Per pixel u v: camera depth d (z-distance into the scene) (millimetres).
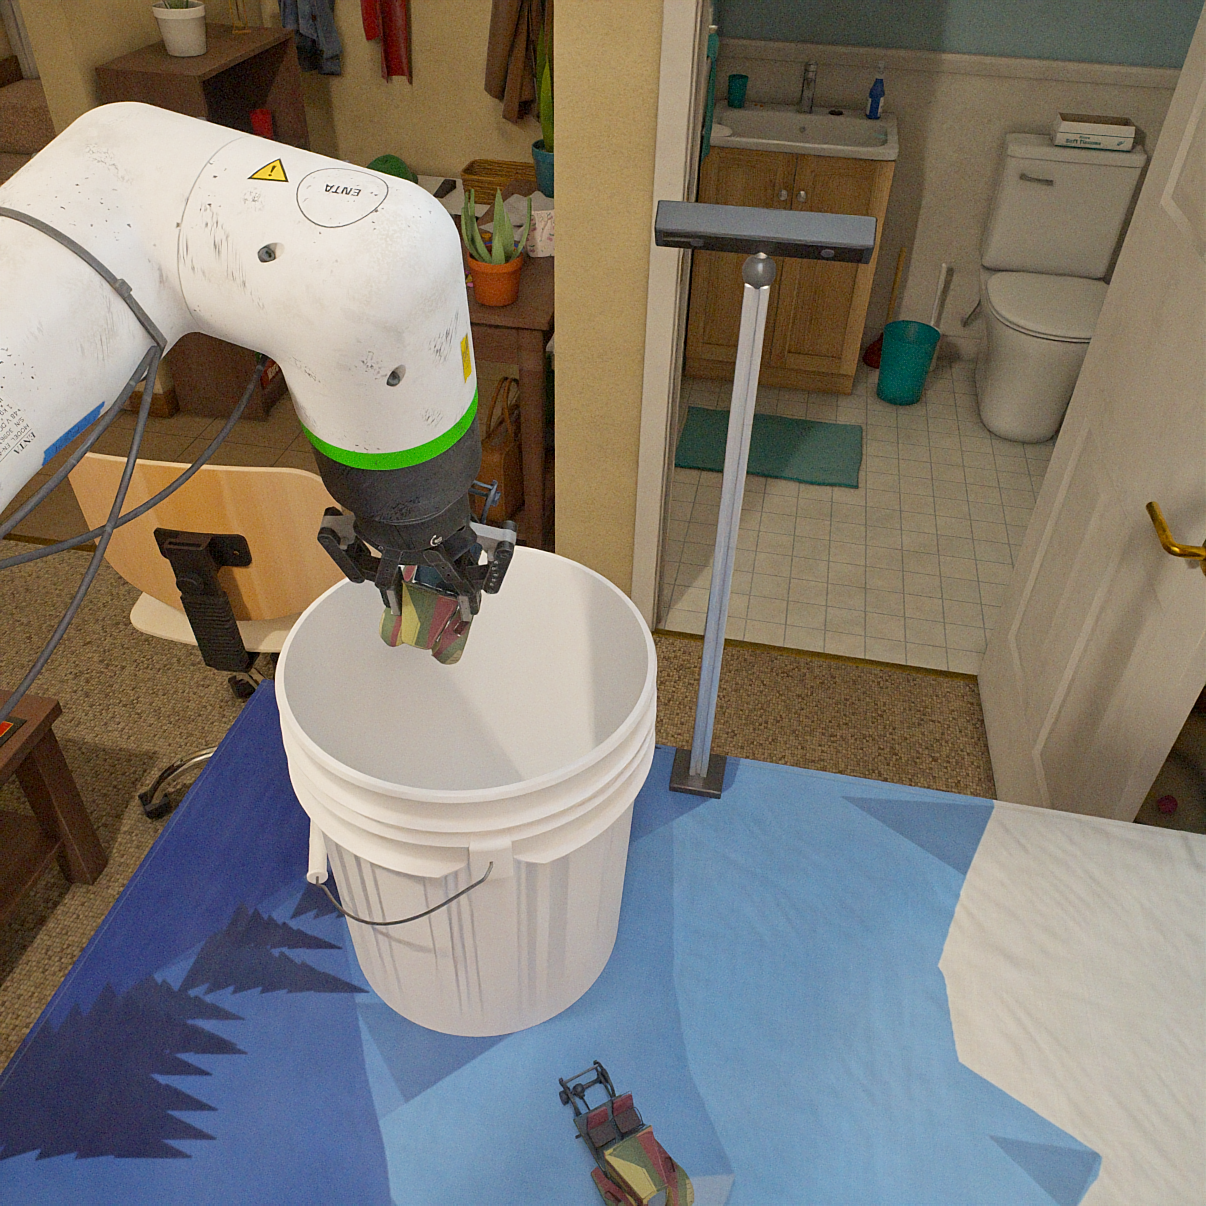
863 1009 1013
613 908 986
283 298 504
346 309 499
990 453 3471
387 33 3685
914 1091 952
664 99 1930
